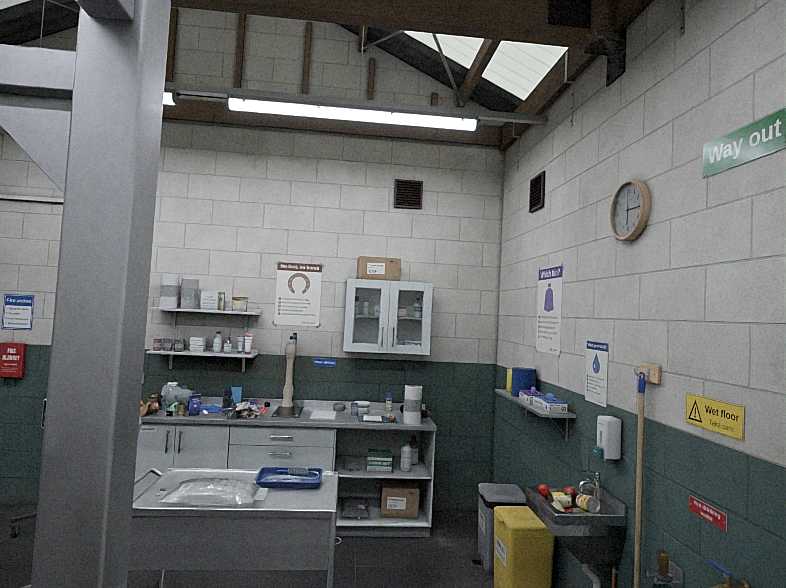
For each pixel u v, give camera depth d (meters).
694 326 2.035
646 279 2.381
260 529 2.176
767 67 1.741
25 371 4.275
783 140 1.655
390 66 4.698
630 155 2.580
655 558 2.200
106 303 0.678
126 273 0.686
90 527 0.663
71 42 4.435
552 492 2.689
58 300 0.672
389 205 4.637
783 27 1.684
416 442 4.551
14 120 0.716
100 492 0.666
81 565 0.660
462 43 4.101
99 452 0.668
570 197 3.266
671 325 2.179
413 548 3.800
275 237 4.525
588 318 2.931
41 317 4.307
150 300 4.398
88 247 0.679
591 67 3.070
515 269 4.270
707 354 1.953
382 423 3.965
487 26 2.656
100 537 0.664
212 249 4.468
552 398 3.106
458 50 4.151
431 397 4.593
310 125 4.562
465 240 4.690
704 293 1.988
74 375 0.670
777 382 1.631
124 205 0.686
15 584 3.065
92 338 0.674
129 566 2.119
